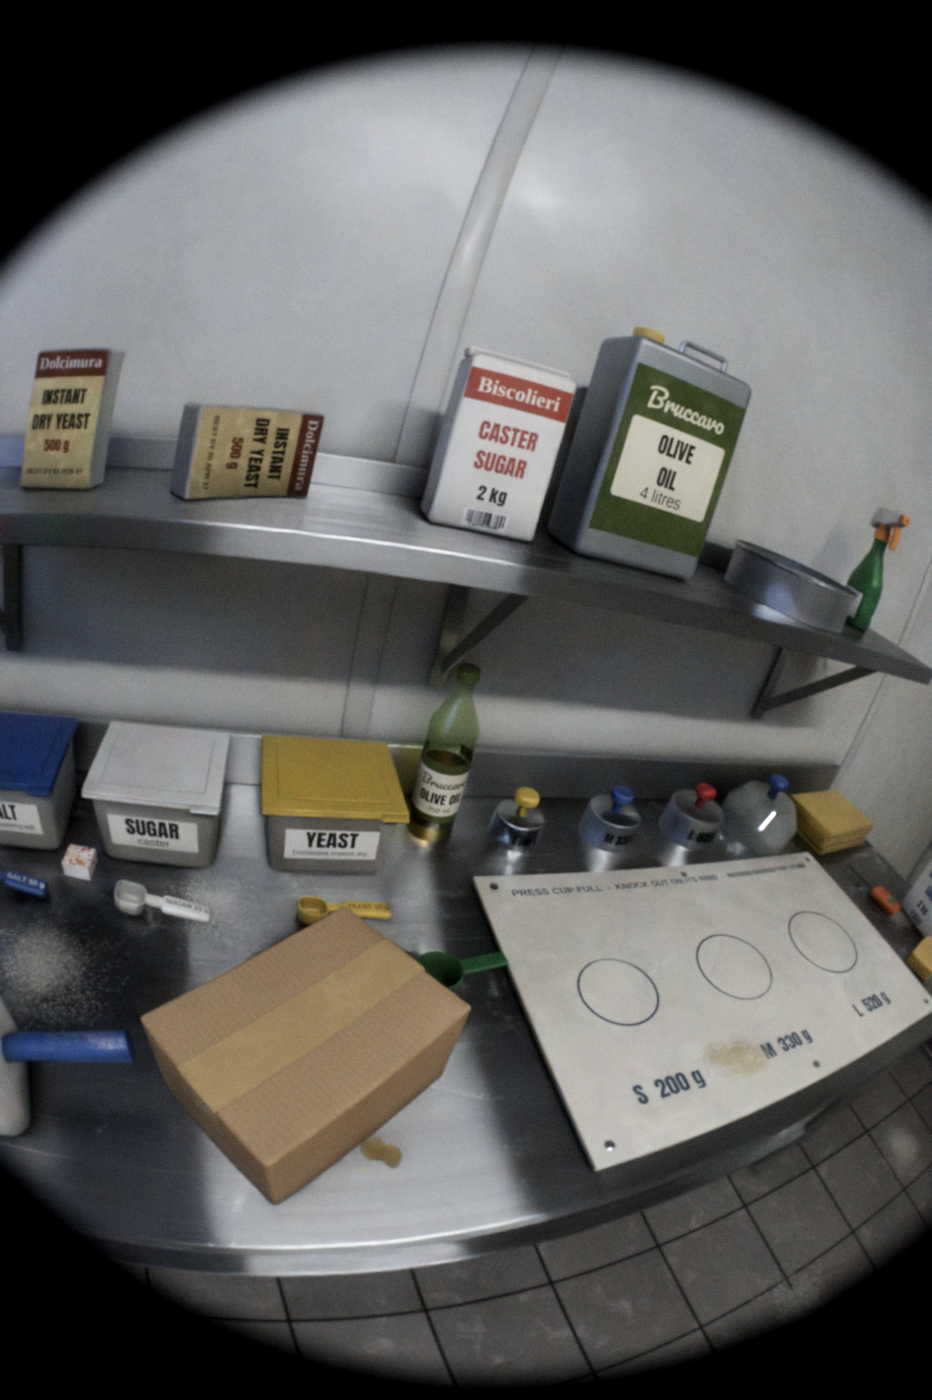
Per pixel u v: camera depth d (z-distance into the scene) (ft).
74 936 1.770
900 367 2.789
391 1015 1.519
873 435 3.007
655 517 2.187
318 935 1.698
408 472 2.403
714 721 3.765
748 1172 4.075
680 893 2.990
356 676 2.871
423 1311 2.580
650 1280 3.022
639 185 1.941
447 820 2.894
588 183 1.900
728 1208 3.704
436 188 1.785
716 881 3.149
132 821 2.102
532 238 2.018
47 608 2.185
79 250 1.412
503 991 2.238
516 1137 1.658
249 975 1.486
